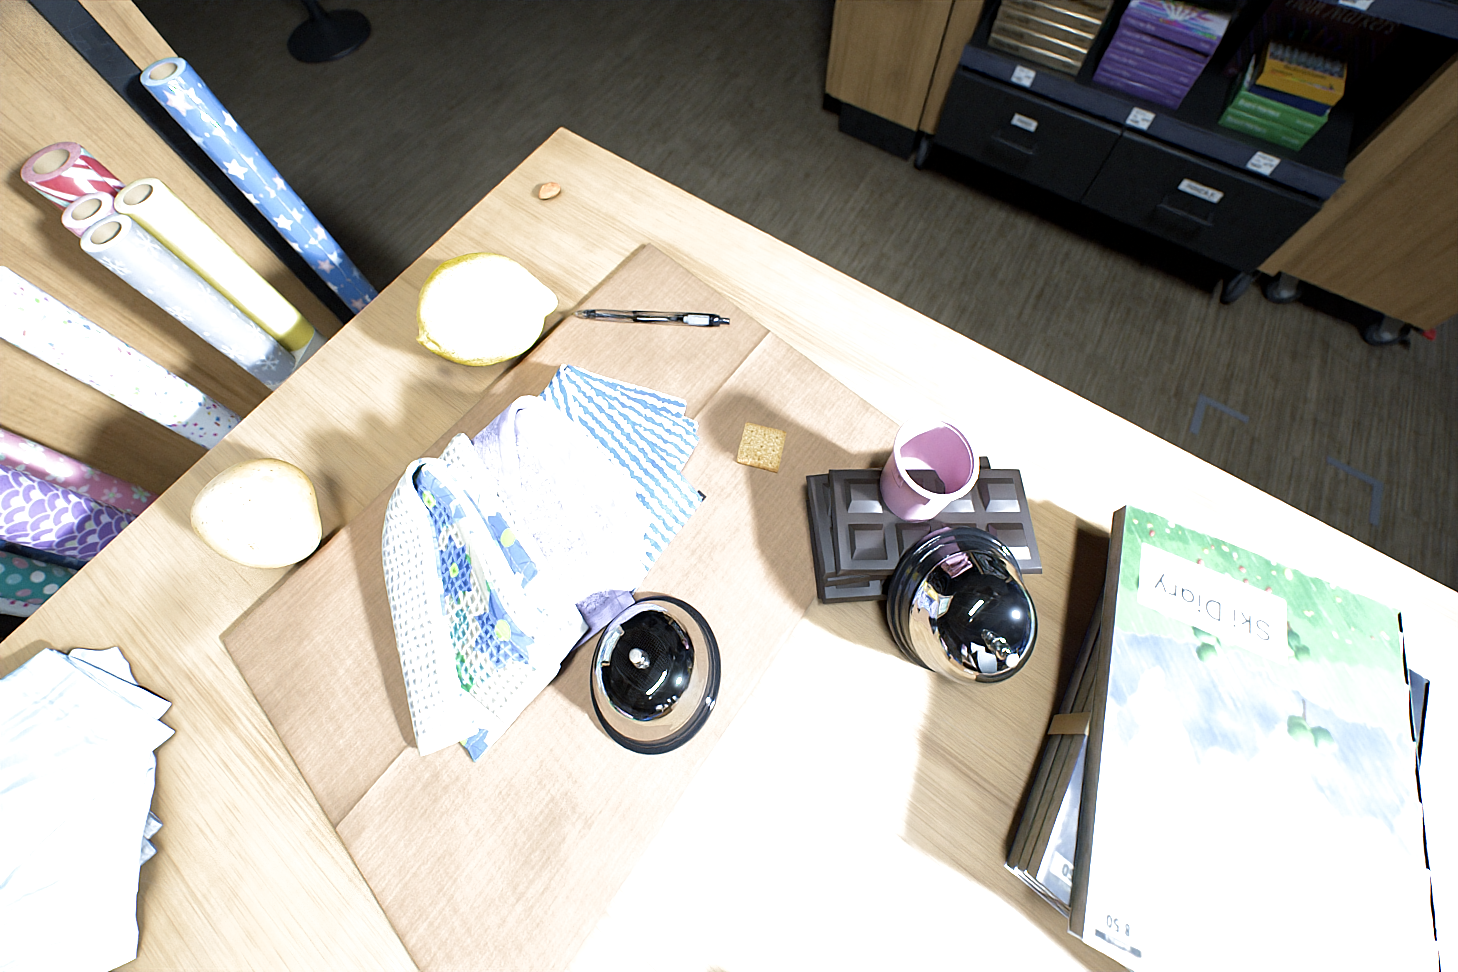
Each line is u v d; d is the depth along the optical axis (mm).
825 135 1671
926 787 285
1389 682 255
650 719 258
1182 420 1226
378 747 295
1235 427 1215
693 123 1713
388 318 428
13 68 442
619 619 277
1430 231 1074
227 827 286
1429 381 1251
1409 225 1086
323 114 1785
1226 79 1170
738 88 1782
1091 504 347
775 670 311
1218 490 349
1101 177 1237
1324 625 267
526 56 1891
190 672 319
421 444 379
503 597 275
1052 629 316
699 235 456
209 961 263
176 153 545
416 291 439
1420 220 1072
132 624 332
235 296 457
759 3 1991
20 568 485
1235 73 1164
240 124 1774
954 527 287
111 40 474
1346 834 231
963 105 1304
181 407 468
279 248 655
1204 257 1425
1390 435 1196
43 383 538
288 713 304
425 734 283
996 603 248
